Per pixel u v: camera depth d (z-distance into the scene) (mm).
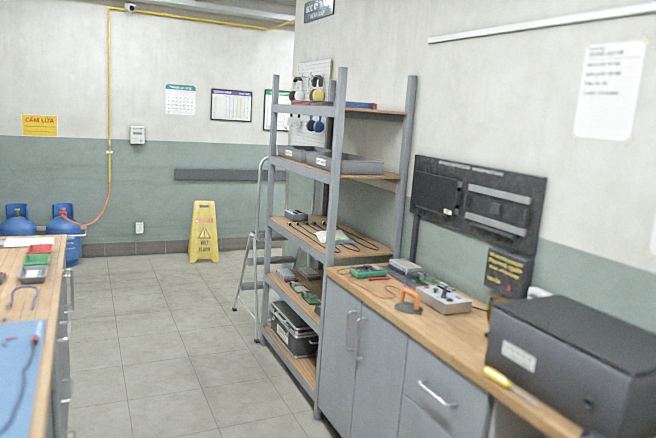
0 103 4472
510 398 1386
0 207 4642
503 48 1978
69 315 3701
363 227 3018
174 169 5256
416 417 1809
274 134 3185
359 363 2184
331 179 2421
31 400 1164
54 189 4809
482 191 2055
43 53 4535
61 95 4669
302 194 3852
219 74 5250
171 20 4941
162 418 2575
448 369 1642
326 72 3375
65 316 2425
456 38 2206
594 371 1213
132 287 4359
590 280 1656
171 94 5087
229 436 2475
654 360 1199
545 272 1822
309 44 3671
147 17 4843
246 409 2712
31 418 1102
